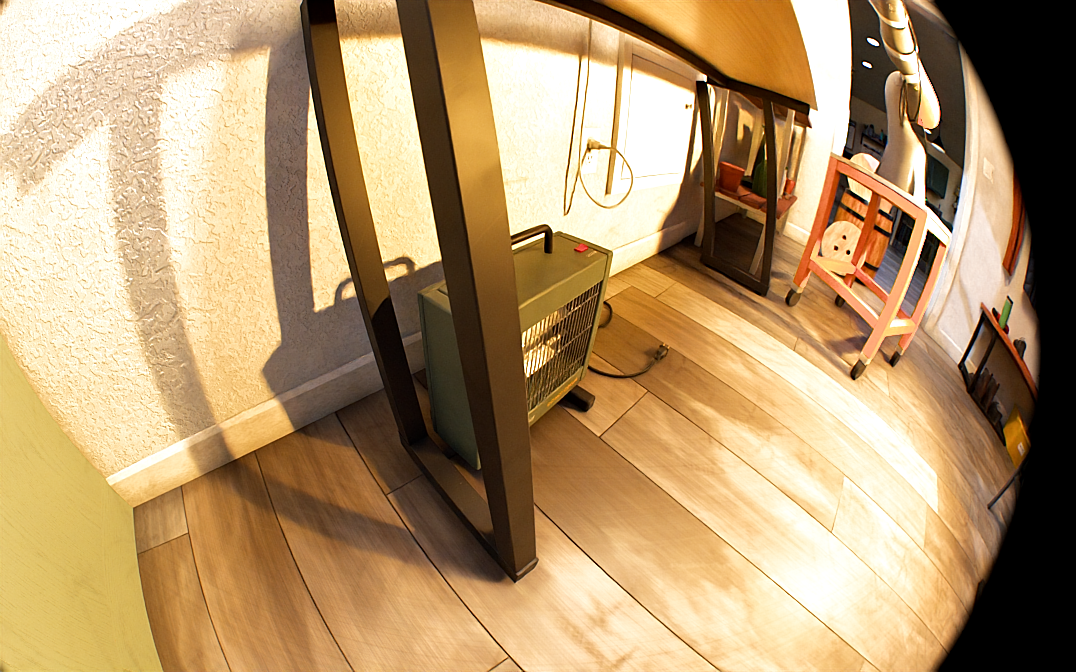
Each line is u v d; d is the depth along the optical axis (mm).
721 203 1576
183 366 443
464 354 272
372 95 431
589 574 423
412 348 721
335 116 349
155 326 388
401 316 676
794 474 486
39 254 213
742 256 1286
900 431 468
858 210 1060
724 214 1696
